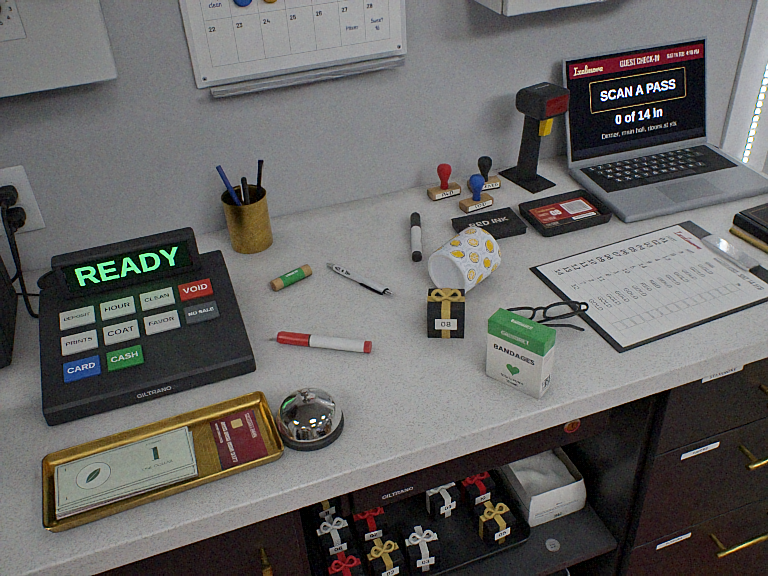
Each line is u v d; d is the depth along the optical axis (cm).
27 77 99.6
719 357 98.0
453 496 128.1
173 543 81.0
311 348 102.9
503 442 98.3
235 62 115.9
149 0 107.6
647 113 141.4
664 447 109.2
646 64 138.6
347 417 91.6
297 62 119.3
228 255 124.0
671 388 101.6
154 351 98.1
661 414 105.3
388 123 131.9
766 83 155.5
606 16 135.5
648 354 98.4
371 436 88.8
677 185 132.6
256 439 88.5
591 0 115.5
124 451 87.6
